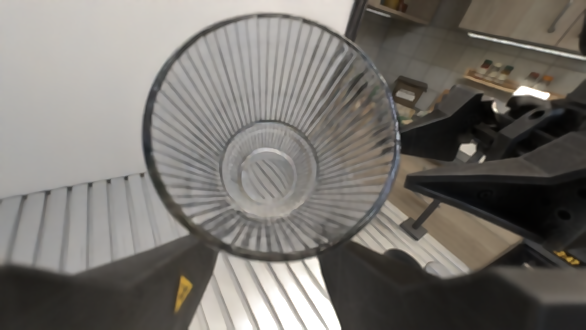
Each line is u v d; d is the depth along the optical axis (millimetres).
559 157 103
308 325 383
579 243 110
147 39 431
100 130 477
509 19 970
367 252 68
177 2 423
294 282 438
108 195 523
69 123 440
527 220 129
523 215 131
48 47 366
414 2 1530
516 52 1186
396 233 602
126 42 416
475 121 169
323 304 416
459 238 1083
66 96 414
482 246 1010
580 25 825
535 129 136
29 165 444
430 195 130
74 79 406
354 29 665
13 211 436
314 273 461
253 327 374
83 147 478
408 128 165
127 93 465
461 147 1144
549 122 139
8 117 388
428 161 1133
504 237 938
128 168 561
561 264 801
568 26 847
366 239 564
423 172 125
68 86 407
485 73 1297
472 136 174
